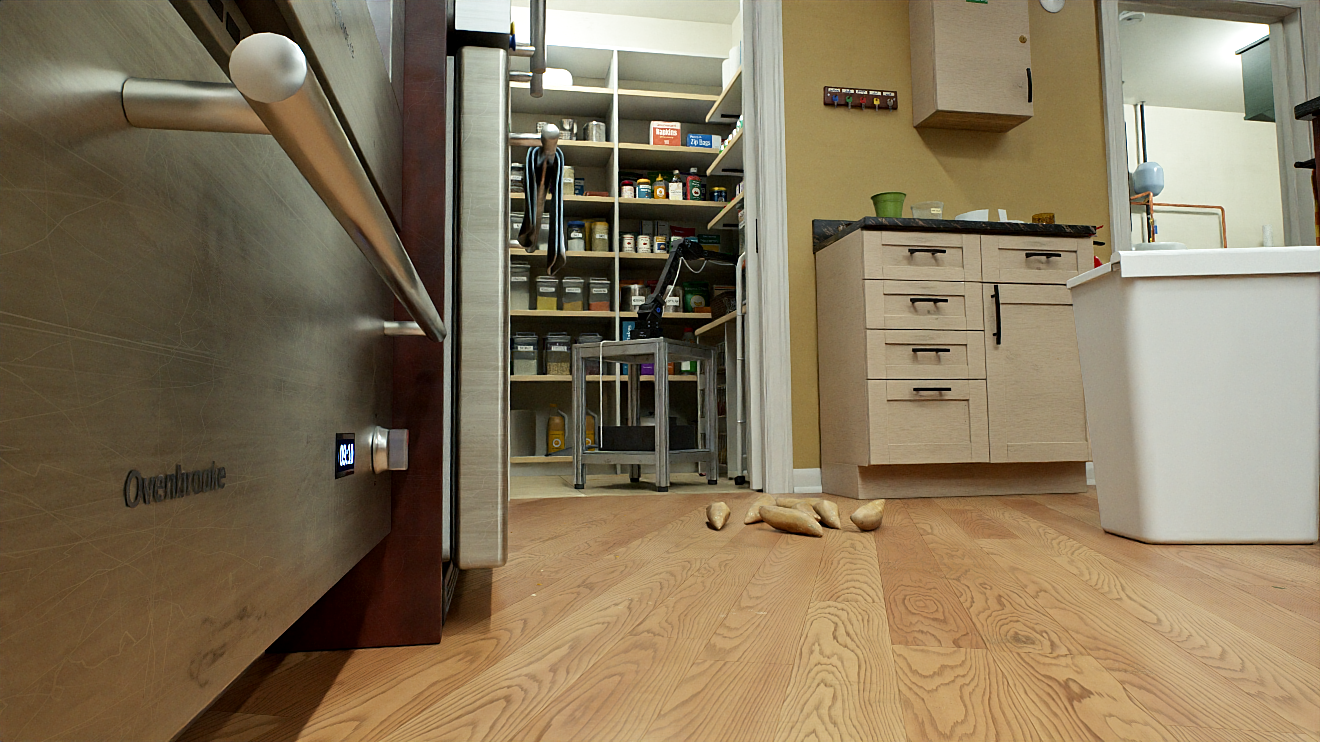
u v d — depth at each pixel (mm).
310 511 522
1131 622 992
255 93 240
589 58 4588
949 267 2722
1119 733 638
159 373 288
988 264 2742
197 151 324
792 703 717
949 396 2676
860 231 2686
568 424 4655
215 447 346
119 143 257
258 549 409
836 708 703
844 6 3197
